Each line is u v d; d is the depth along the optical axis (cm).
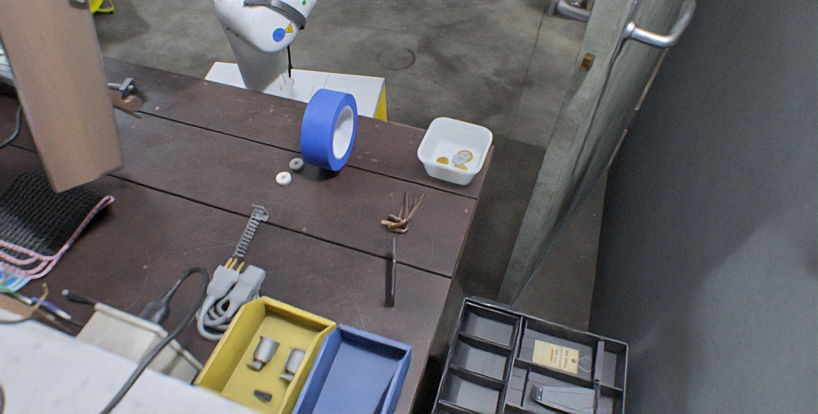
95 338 44.2
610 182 170.0
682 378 73.7
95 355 39.7
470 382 95.0
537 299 150.2
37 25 45.8
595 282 150.9
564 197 103.3
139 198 73.2
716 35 100.5
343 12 247.8
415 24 239.9
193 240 68.4
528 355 98.3
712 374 65.2
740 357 59.7
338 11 248.5
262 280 62.6
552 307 148.5
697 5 120.4
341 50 228.5
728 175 77.0
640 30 61.1
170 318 61.4
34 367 39.2
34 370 39.1
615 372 95.7
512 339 98.6
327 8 250.4
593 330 136.7
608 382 94.7
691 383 70.4
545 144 189.3
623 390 88.7
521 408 88.2
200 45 233.9
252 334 58.9
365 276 64.4
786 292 54.2
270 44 83.8
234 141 79.9
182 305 62.4
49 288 64.4
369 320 60.7
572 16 64.9
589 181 144.2
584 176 120.4
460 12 245.4
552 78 213.0
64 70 49.5
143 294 63.5
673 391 75.5
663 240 99.2
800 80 63.4
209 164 77.0
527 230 94.7
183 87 88.6
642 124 145.2
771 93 70.2
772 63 72.4
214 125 82.3
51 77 48.8
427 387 135.1
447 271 64.5
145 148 79.5
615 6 55.4
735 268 66.9
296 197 72.6
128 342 43.9
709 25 106.8
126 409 37.1
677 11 115.5
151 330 44.4
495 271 156.5
